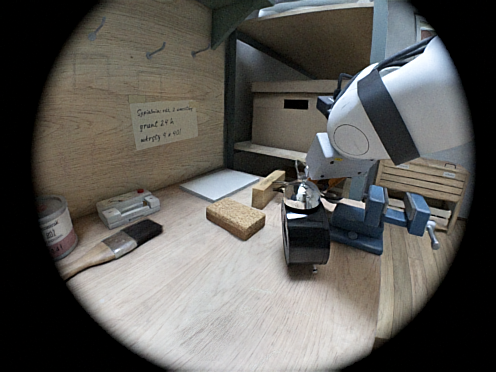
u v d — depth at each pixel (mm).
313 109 643
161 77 469
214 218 382
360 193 546
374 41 448
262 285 253
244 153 932
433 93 115
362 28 578
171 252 302
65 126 315
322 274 273
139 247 305
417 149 147
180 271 267
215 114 661
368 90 152
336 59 1005
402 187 1902
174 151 546
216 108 660
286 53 975
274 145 752
